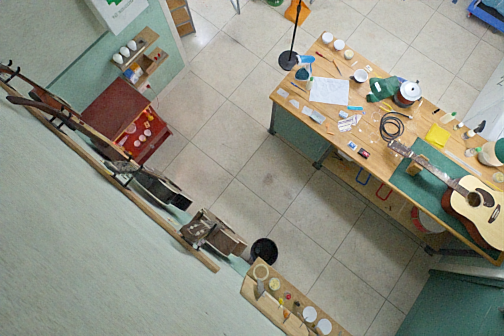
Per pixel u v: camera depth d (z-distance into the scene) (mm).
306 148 2903
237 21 3592
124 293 525
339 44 2487
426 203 2223
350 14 3645
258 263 2018
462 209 2105
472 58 3524
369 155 2286
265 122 3279
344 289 2873
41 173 764
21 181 626
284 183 3116
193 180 3107
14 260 386
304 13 3632
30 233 472
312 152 2882
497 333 1866
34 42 1803
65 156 1141
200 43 3508
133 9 2074
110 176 1335
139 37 2394
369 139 2343
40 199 616
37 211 558
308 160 3182
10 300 323
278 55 3487
